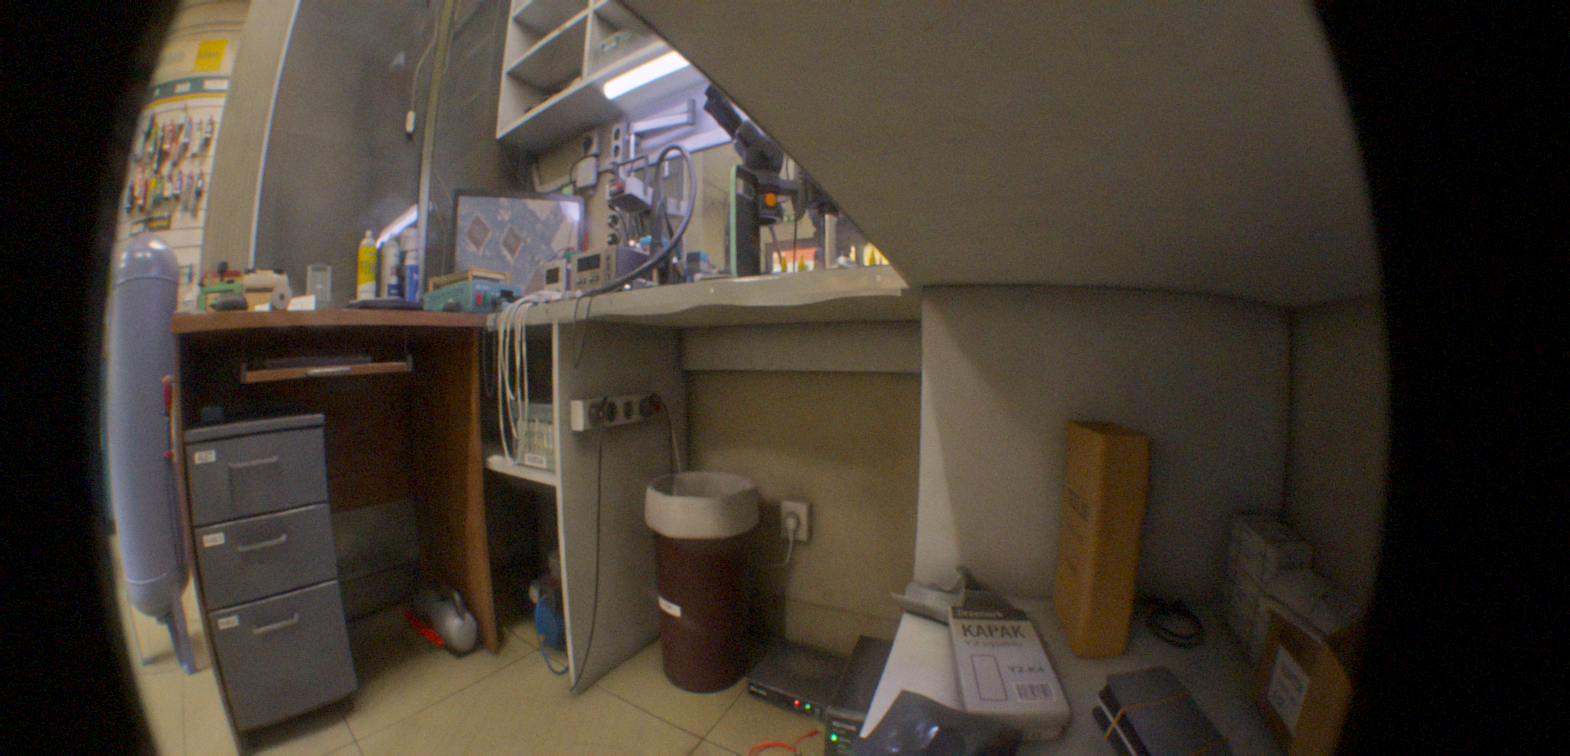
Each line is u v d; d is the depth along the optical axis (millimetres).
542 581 1226
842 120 191
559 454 1026
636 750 908
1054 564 534
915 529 1170
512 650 1213
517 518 1826
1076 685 363
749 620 1418
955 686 404
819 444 1290
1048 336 529
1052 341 526
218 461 505
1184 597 433
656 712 1033
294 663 643
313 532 727
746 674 1192
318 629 715
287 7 741
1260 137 96
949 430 600
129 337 302
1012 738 285
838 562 1279
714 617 1090
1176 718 220
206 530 462
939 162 224
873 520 1225
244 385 804
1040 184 230
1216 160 135
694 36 136
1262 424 362
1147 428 465
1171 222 230
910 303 797
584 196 1692
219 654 449
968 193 262
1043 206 263
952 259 443
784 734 968
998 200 266
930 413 611
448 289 1176
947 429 601
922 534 623
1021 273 475
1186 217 212
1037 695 329
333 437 1101
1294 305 298
